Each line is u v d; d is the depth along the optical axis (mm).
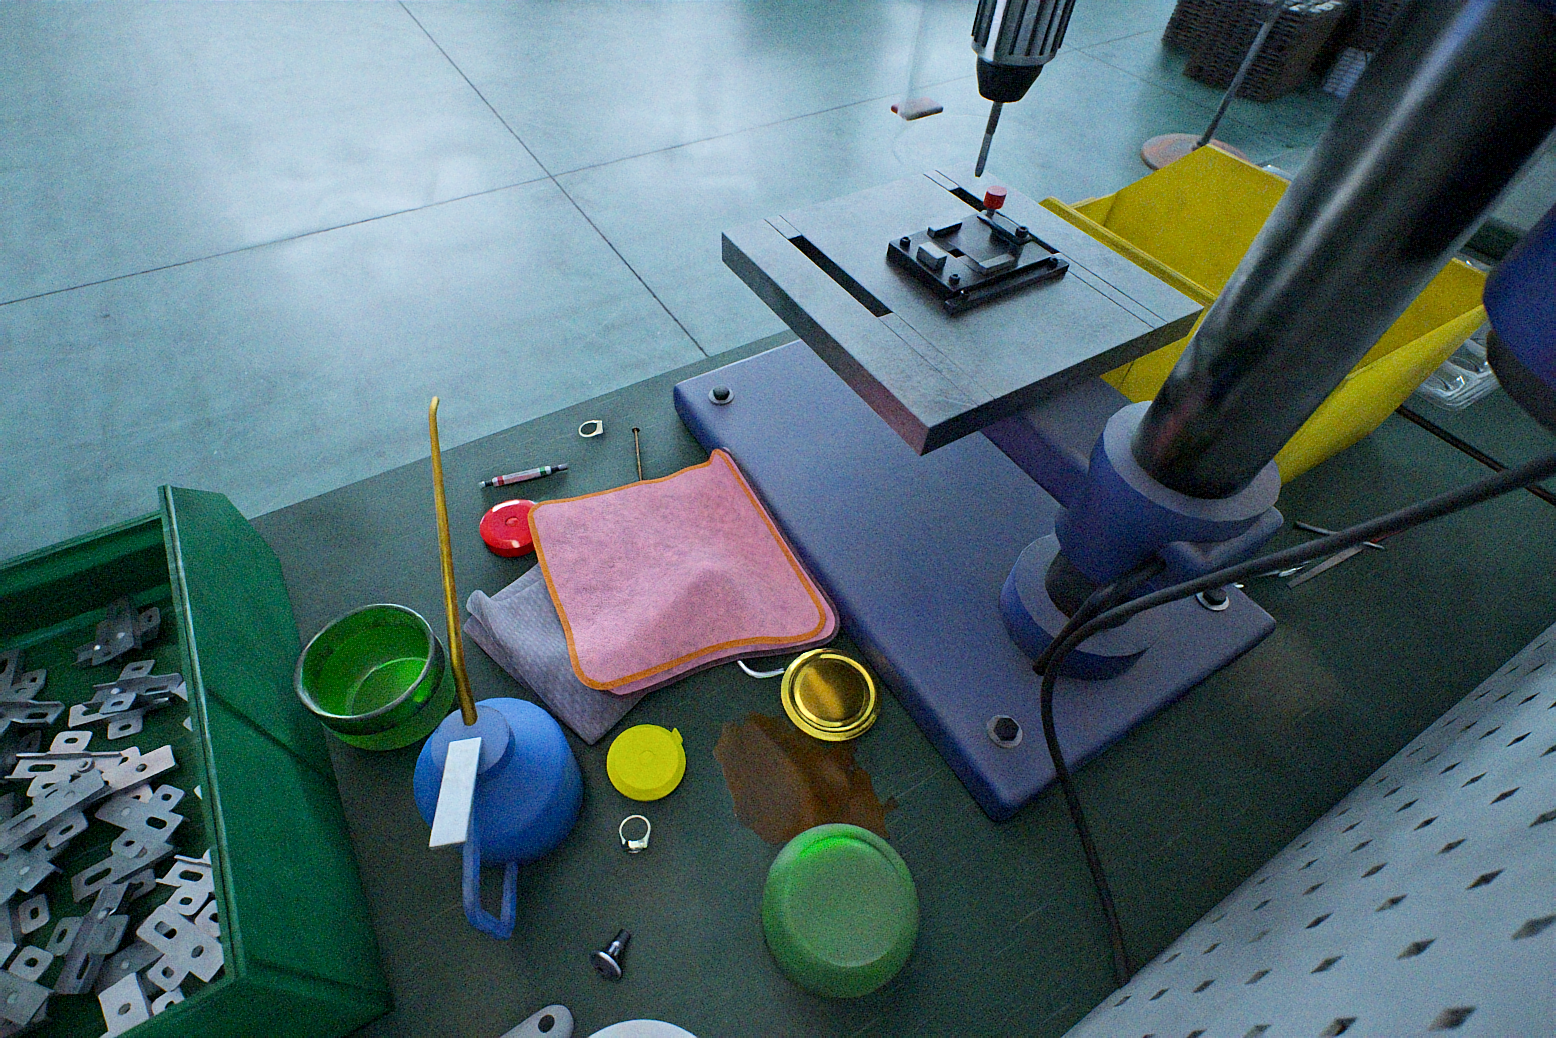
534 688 470
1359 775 468
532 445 632
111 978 374
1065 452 394
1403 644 528
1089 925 410
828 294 435
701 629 501
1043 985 392
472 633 509
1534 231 216
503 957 394
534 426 646
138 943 381
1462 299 570
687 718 481
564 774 397
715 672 502
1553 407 209
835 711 475
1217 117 2594
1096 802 453
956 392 383
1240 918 359
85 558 473
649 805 446
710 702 489
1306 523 597
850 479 567
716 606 504
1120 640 444
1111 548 381
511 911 389
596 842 432
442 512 370
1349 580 562
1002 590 498
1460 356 736
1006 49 343
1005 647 478
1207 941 360
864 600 498
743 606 505
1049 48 344
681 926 405
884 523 540
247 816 319
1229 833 443
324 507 584
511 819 374
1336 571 567
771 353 659
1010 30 337
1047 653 394
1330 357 279
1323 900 302
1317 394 296
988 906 415
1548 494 626
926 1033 377
